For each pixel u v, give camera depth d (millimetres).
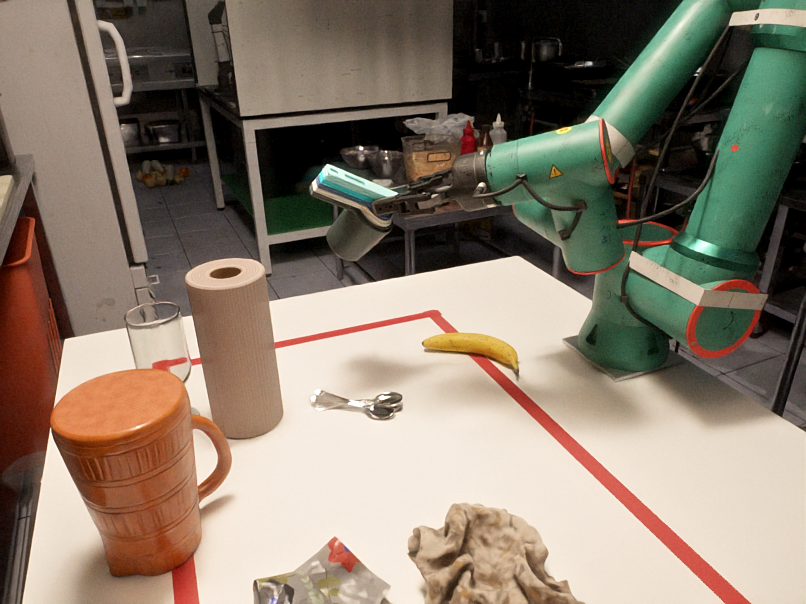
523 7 4624
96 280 2202
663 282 855
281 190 3860
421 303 1257
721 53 840
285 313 1227
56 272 2044
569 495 761
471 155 798
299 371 1031
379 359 1061
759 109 748
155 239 3788
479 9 5151
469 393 964
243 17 2674
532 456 828
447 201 808
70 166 2027
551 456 827
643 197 2903
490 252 3488
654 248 916
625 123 844
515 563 625
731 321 830
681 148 3057
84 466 575
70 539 712
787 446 837
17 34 1833
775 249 2376
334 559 646
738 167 772
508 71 3885
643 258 891
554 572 659
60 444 575
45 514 748
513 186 743
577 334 1128
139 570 657
